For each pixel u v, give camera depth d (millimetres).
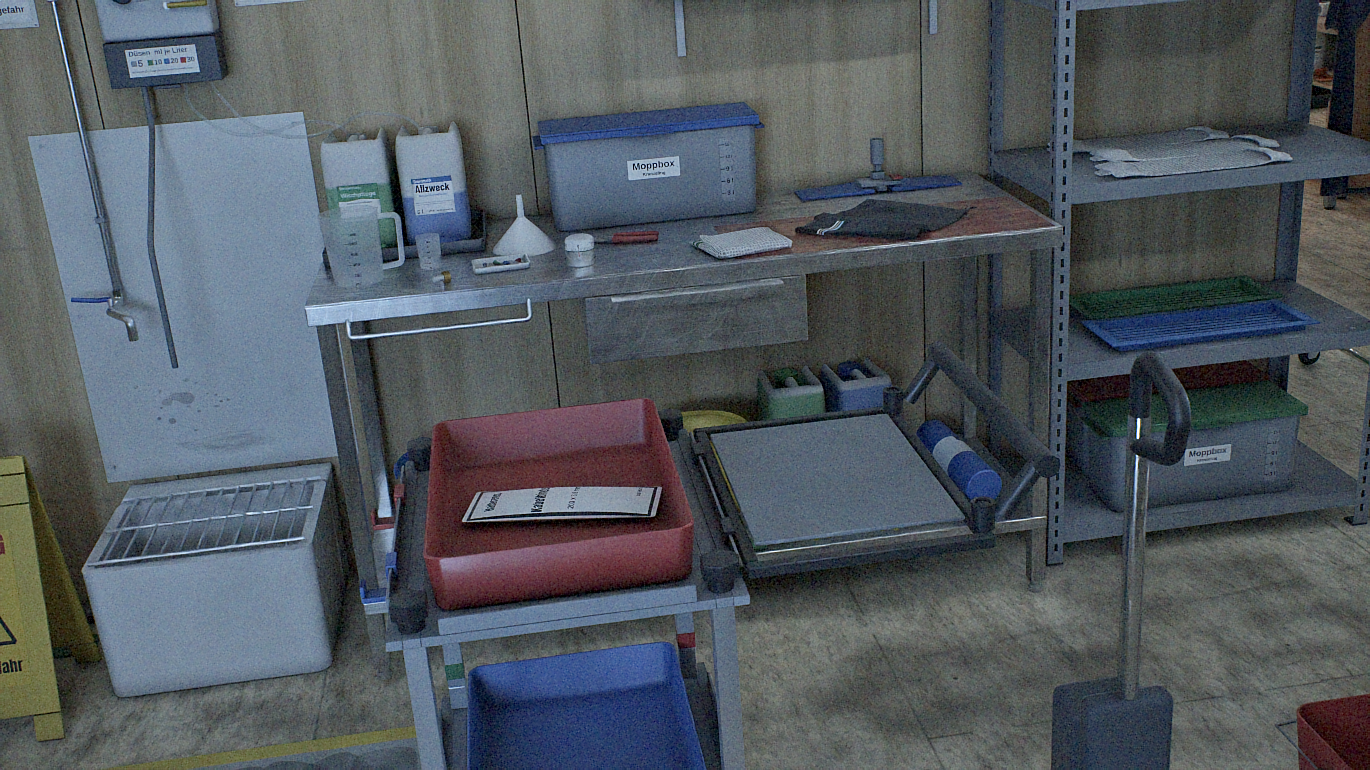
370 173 3198
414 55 3338
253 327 3499
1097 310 3693
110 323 3446
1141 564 1814
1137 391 1733
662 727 2007
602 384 3680
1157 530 3536
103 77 3257
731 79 3461
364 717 3101
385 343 3562
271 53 3291
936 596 3423
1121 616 1849
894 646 3224
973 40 3513
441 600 1573
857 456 1849
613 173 3284
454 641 1536
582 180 3280
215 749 3025
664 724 2014
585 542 1565
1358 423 4209
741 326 3044
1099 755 1898
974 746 2850
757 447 1900
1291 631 3168
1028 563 3396
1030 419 3268
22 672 3078
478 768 1922
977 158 3617
